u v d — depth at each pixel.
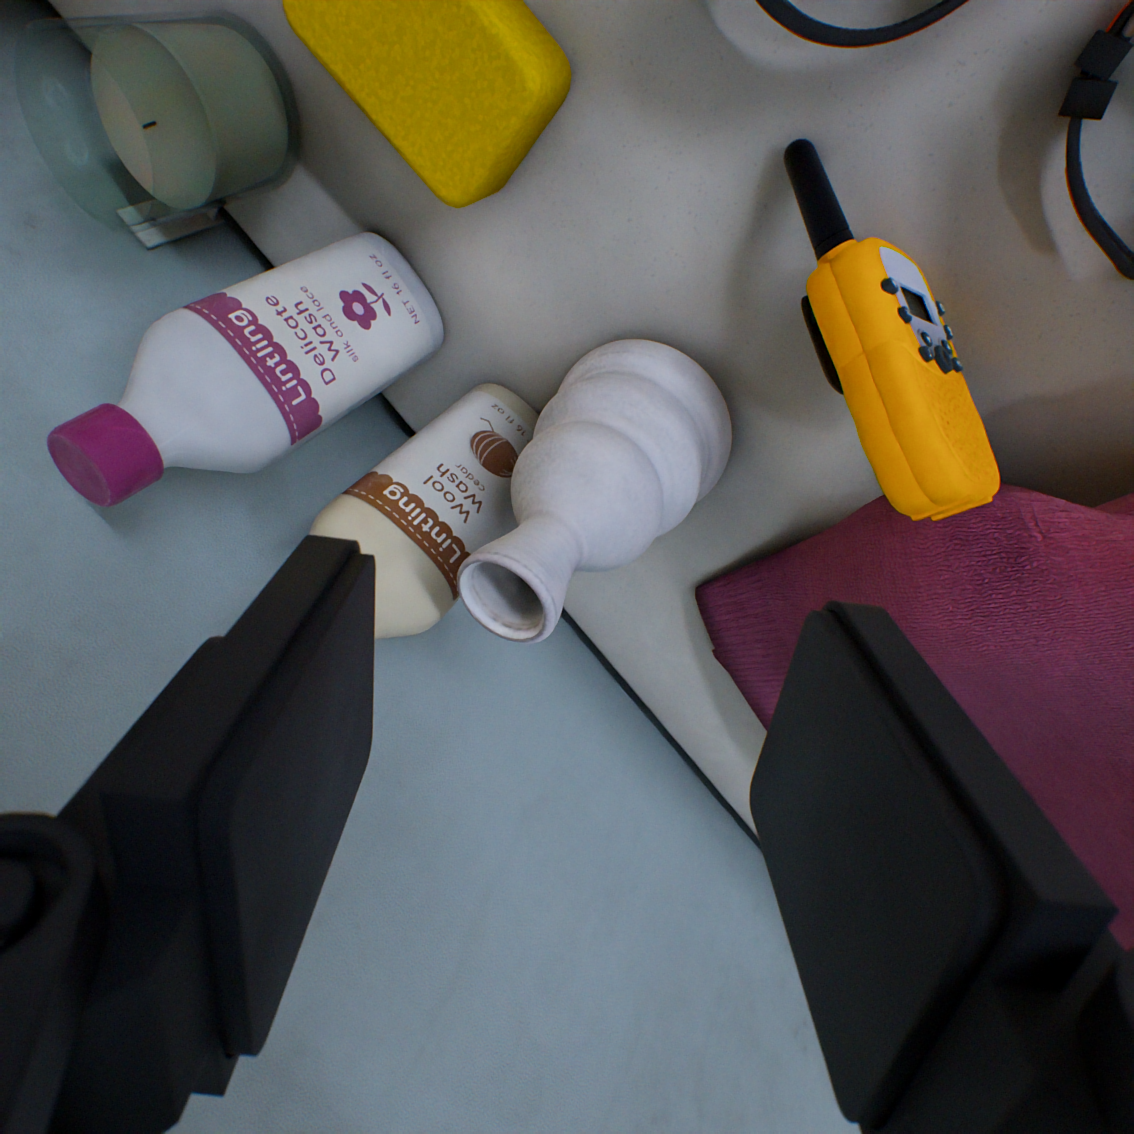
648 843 0.474
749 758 0.475
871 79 0.242
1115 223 0.234
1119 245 0.220
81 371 0.346
